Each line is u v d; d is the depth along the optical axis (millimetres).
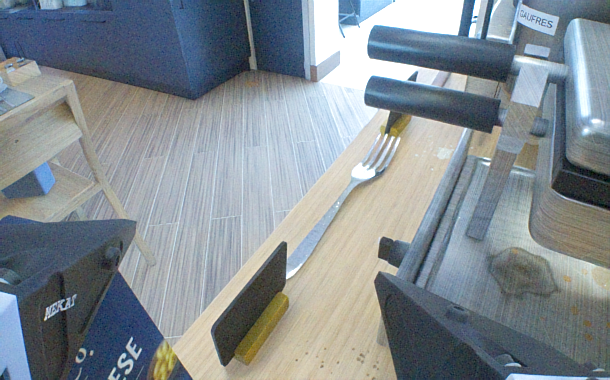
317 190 446
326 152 2094
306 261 363
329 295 332
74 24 2876
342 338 299
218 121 2449
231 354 278
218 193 1866
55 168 1315
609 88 160
